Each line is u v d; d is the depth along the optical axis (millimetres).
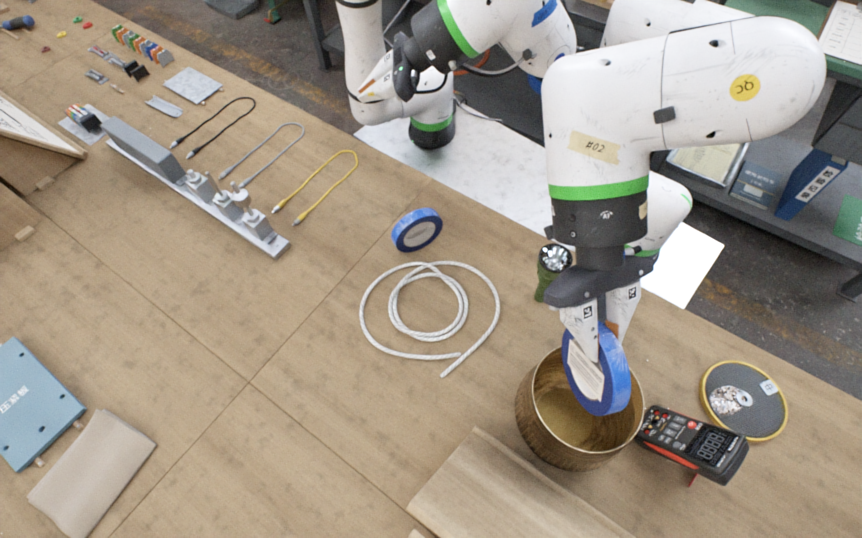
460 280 1029
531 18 653
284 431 873
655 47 405
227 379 928
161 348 967
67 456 857
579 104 436
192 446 864
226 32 2904
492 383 908
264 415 889
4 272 1077
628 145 439
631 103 412
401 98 718
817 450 828
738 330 1788
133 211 1159
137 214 1154
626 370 534
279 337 972
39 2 1673
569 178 466
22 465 838
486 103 2232
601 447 830
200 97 1361
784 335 1772
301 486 823
